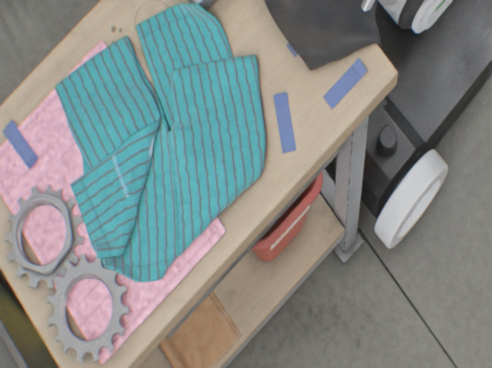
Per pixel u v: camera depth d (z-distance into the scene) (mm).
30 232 1678
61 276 1657
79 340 1616
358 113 1735
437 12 2432
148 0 1776
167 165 1698
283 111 1733
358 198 2316
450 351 2539
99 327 1645
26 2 2730
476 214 2617
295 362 2529
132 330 1645
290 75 1748
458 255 2593
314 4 1749
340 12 1760
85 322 1647
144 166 1687
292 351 2534
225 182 1679
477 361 2534
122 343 1644
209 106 1719
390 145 2389
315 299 2564
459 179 2636
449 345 2543
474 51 2529
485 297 2570
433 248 2596
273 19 1744
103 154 1694
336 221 2411
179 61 1746
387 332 2548
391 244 2498
